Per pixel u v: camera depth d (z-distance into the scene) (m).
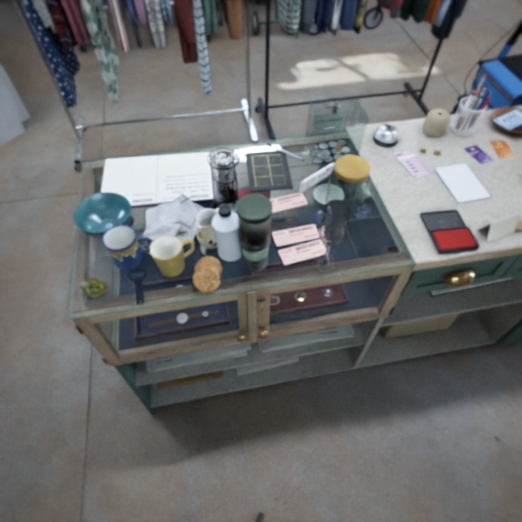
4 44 3.543
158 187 1.209
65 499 1.541
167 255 1.050
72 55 2.400
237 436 1.672
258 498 1.542
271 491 1.556
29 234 2.304
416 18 2.238
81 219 1.094
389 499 1.541
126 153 2.722
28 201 2.456
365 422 1.706
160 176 1.237
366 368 1.844
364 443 1.658
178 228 1.070
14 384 1.798
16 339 1.925
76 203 2.448
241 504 1.530
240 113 2.996
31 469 1.601
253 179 1.244
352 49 3.554
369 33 3.728
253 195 0.899
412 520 1.504
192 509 1.521
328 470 1.599
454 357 1.878
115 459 1.621
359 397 1.767
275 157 1.304
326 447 1.648
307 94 3.144
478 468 1.606
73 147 2.755
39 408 1.737
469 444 1.657
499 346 1.911
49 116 2.959
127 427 1.692
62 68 2.129
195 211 1.133
